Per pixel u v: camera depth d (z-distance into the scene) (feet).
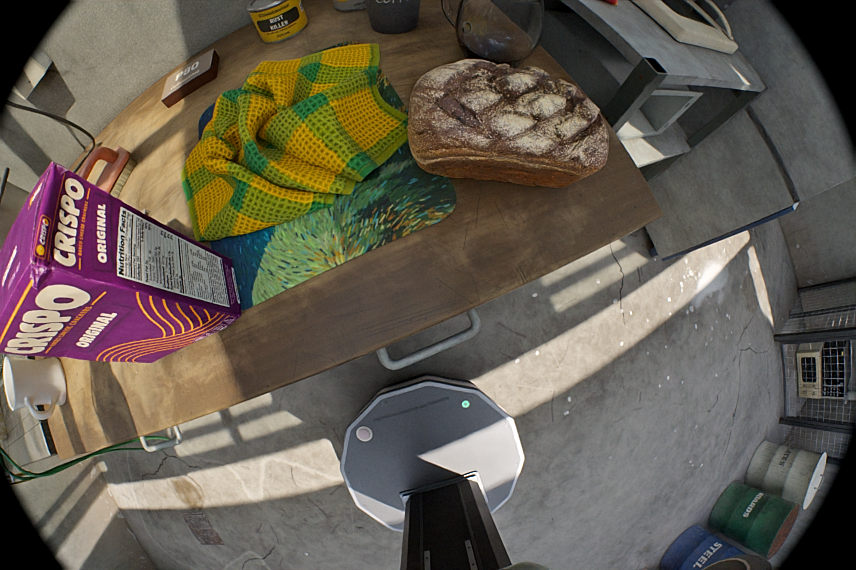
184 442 3.405
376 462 2.684
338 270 0.877
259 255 0.876
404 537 1.896
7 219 0.413
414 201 0.902
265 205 0.789
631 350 3.672
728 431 3.386
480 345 3.691
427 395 2.792
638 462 3.399
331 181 0.849
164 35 0.815
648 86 0.839
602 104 1.659
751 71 0.895
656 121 2.026
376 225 0.890
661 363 3.636
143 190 0.931
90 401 0.778
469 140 0.652
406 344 3.689
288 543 3.196
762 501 1.995
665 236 3.394
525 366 3.651
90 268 0.297
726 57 0.869
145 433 0.778
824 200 2.276
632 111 1.053
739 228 2.063
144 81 0.997
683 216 2.913
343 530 3.275
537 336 3.707
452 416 2.761
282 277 0.866
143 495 3.147
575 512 3.301
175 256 0.573
